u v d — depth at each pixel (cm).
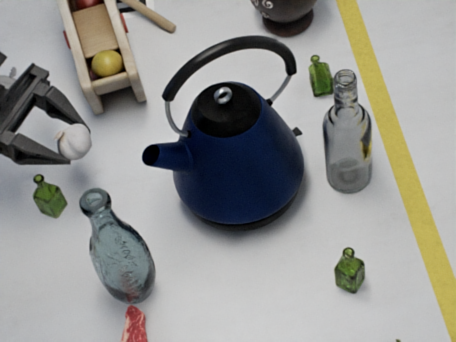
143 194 131.8
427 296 117.3
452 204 124.5
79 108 142.5
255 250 124.3
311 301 118.9
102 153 137.0
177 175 122.6
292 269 121.9
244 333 117.6
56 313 122.8
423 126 132.3
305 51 143.3
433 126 132.1
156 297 122.1
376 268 120.4
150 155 117.6
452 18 143.1
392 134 132.2
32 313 123.2
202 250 125.3
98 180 134.3
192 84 142.4
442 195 125.4
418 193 126.1
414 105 134.6
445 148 129.7
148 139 137.4
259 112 114.8
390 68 139.1
